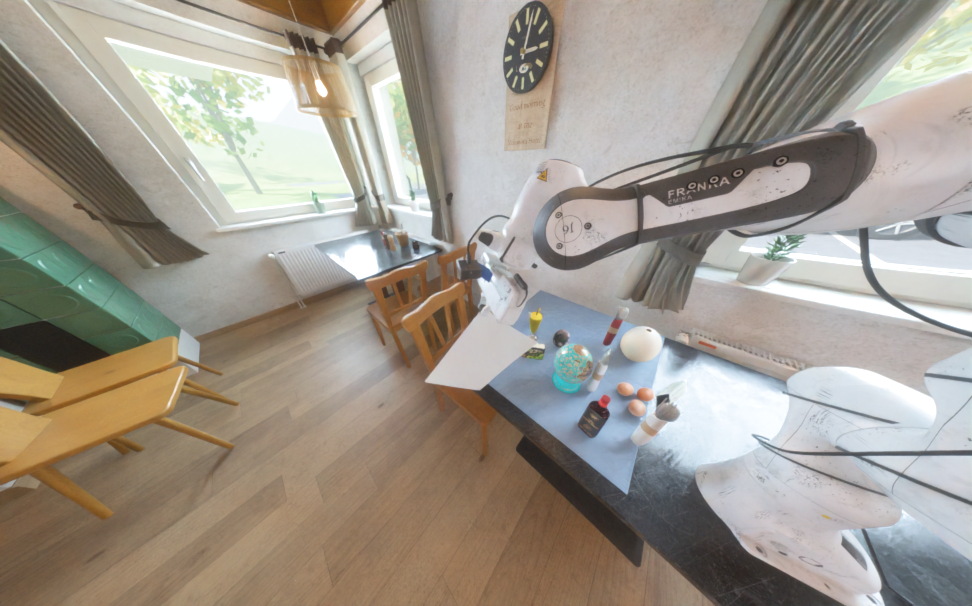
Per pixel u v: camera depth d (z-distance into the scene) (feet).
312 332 7.102
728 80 2.237
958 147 0.542
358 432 4.430
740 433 2.049
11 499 3.897
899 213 0.626
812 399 1.212
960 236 0.765
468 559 3.000
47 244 4.498
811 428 1.212
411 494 3.586
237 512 3.513
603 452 1.932
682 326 3.651
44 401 3.693
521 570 2.912
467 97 4.466
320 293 8.781
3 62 4.002
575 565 2.937
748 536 1.498
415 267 4.532
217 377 5.713
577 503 3.401
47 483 3.161
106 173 4.783
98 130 4.755
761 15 2.030
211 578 3.008
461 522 3.296
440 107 5.028
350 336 6.886
